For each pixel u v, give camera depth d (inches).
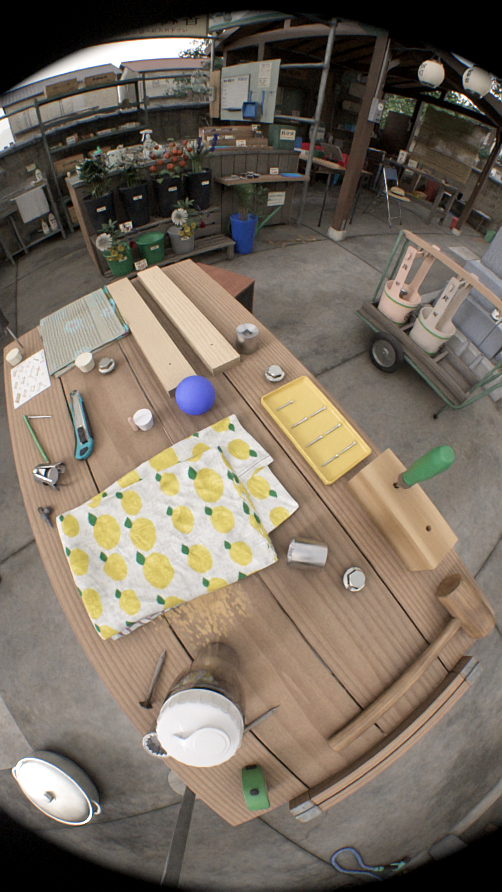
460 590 13.62
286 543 16.56
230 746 5.53
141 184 52.98
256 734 11.47
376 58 25.02
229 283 50.28
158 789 24.34
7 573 37.22
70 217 86.96
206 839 19.29
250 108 60.20
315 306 71.16
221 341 21.57
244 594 15.13
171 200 58.41
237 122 86.85
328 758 10.78
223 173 64.05
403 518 14.87
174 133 82.34
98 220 51.74
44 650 32.87
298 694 12.75
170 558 14.85
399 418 57.76
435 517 15.01
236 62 51.60
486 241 146.59
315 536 16.85
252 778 9.20
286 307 69.79
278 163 68.24
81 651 34.19
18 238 82.33
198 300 25.08
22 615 34.65
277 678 13.14
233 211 79.48
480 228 157.11
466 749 27.97
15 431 17.90
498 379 59.97
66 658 33.12
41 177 61.45
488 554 46.22
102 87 41.31
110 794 21.91
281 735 11.51
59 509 15.96
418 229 119.26
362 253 90.53
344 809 23.80
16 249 86.03
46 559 14.50
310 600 15.22
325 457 18.94
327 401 20.41
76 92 36.74
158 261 66.39
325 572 15.97
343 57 51.87
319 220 95.87
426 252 42.24
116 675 12.21
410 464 53.31
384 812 22.62
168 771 26.55
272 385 21.25
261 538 15.89
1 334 60.10
